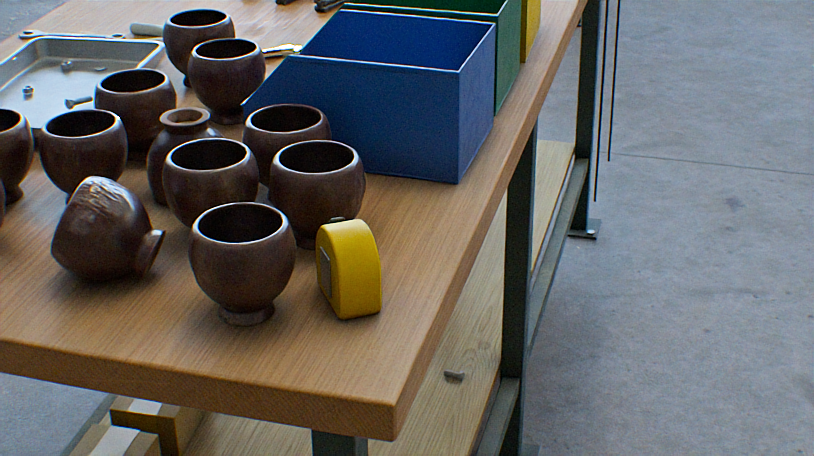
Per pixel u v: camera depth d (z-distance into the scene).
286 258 0.995
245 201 1.120
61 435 2.233
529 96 1.486
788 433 2.241
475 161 1.316
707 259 2.848
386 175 1.285
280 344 0.995
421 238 1.160
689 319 2.611
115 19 1.768
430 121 1.242
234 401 0.960
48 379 1.003
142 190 1.252
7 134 1.177
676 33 4.333
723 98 3.770
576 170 2.821
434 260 1.122
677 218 3.037
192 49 1.466
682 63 4.051
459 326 2.188
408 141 1.259
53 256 1.064
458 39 1.364
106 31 1.718
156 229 1.083
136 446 1.740
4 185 1.198
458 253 1.134
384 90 1.241
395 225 1.184
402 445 1.878
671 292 2.713
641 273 2.791
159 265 1.111
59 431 2.244
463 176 1.282
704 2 4.679
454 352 2.113
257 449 1.866
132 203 1.063
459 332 2.170
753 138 3.490
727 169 3.298
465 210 1.212
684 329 2.575
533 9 1.627
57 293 1.064
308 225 1.108
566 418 2.296
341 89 1.254
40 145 1.180
